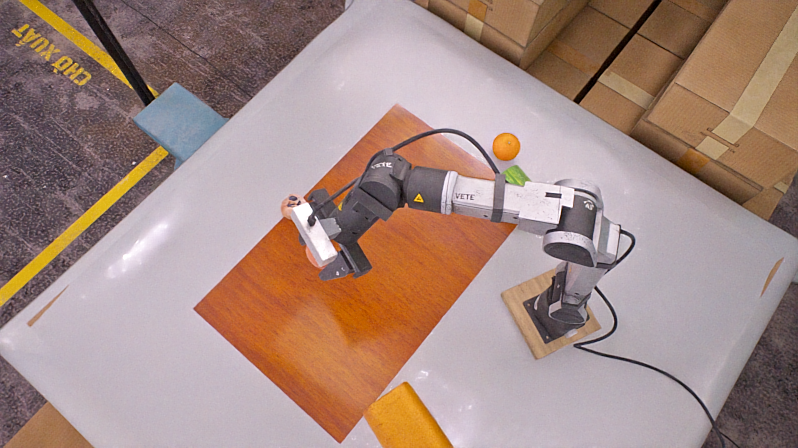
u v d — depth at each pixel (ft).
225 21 6.868
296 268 3.666
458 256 3.710
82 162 6.097
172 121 4.489
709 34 3.786
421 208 2.403
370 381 3.396
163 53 6.672
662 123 3.961
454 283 3.638
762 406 5.188
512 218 2.313
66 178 6.020
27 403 5.131
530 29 4.091
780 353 5.378
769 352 5.380
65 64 6.592
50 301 3.583
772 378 5.286
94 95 6.433
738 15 3.851
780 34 3.786
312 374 3.408
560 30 4.815
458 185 2.360
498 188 2.315
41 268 5.625
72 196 5.939
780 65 3.686
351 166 3.961
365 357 3.450
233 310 3.555
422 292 3.613
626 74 4.732
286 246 3.725
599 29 4.919
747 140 3.612
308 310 3.560
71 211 5.872
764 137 3.514
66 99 6.408
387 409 3.095
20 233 5.771
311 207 2.791
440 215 3.823
